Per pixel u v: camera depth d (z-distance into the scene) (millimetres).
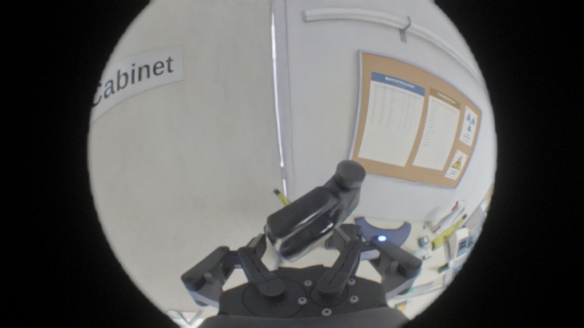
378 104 283
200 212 194
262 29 251
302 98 397
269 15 243
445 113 144
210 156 221
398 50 169
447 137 163
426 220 315
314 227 107
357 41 222
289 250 89
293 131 475
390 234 369
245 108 300
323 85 345
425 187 287
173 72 98
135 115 56
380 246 50
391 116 277
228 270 54
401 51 164
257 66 297
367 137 346
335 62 290
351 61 267
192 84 145
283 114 443
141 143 75
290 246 92
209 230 212
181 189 154
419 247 215
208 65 160
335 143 421
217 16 108
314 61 315
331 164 469
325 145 443
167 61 77
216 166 239
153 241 63
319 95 367
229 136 266
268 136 436
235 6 123
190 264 125
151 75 61
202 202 202
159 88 86
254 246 80
